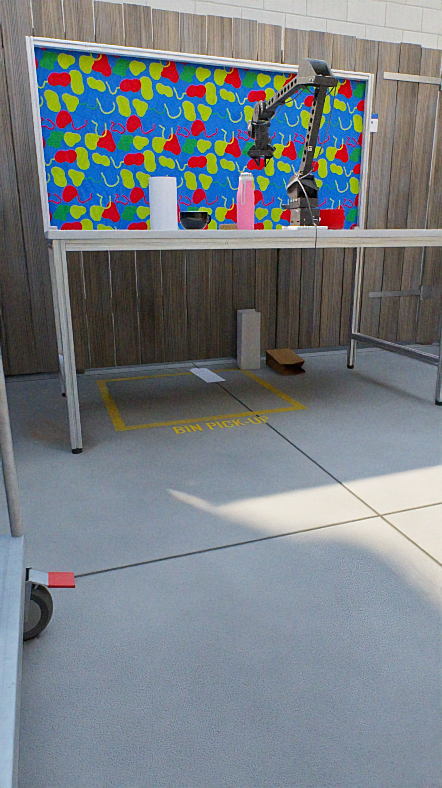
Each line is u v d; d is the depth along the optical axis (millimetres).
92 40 2585
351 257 3363
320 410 2384
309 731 838
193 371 3083
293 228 2003
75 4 2523
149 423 2230
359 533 1395
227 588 1180
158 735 833
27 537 1385
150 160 2499
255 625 1067
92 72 2323
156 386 2783
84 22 2554
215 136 2569
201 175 2595
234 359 3387
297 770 777
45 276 2798
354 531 1405
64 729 844
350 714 867
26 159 2627
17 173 2630
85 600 1143
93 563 1273
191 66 2451
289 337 3369
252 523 1447
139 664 971
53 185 2389
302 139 2717
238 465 1815
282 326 3332
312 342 3433
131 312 2997
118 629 1058
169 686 923
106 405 2469
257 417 2296
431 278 3606
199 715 867
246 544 1348
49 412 2377
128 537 1383
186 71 2449
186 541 1363
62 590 1176
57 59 2267
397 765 783
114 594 1162
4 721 634
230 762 789
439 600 1137
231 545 1344
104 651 1002
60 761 792
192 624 1071
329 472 1757
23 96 2552
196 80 2474
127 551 1321
